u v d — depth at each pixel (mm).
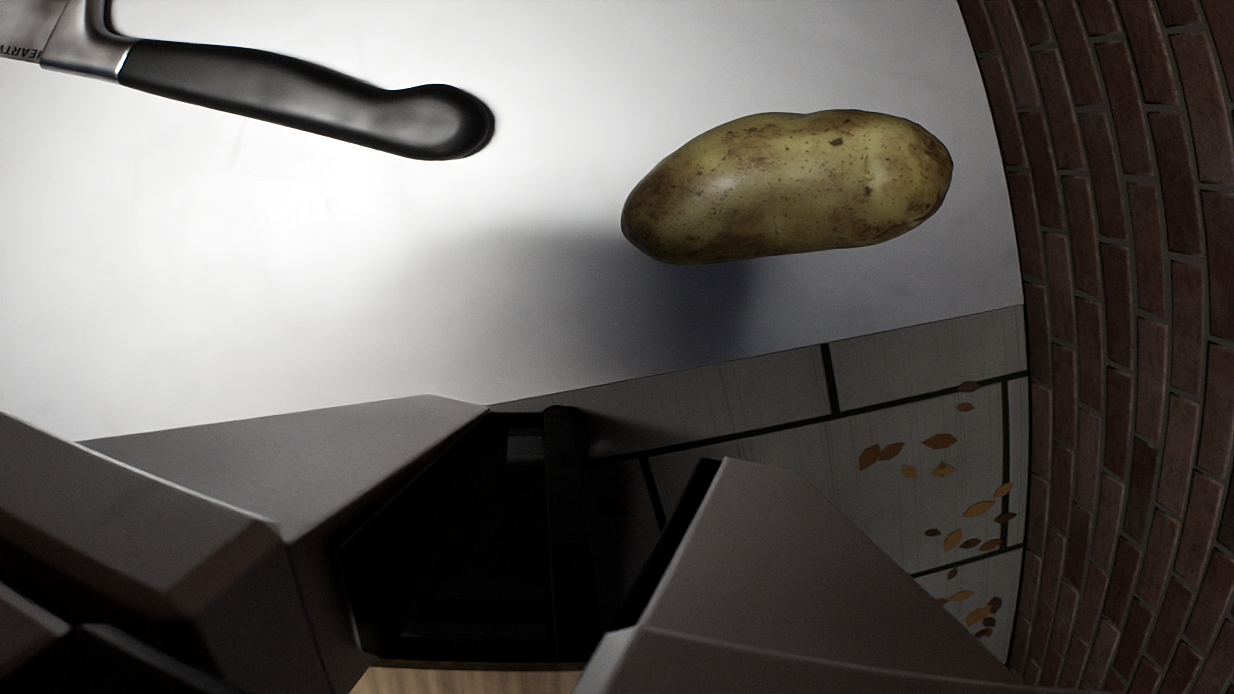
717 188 220
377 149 237
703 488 64
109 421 276
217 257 258
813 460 1277
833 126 217
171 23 225
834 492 1303
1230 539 747
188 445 56
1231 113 589
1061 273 1066
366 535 54
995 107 1072
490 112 249
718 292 276
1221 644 749
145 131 239
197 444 57
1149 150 760
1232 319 702
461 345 276
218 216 253
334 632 54
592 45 243
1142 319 889
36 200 243
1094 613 1127
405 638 583
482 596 1328
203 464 54
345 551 52
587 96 249
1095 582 1121
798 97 254
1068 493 1191
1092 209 932
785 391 1230
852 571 51
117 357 267
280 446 59
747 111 254
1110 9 696
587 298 274
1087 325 1033
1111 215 891
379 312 270
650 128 255
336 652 55
